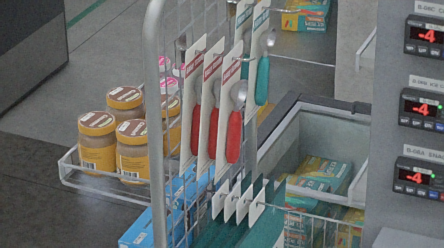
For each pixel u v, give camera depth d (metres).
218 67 1.737
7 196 4.371
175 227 1.978
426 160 2.028
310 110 3.250
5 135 4.806
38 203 4.325
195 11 5.970
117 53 5.521
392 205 2.109
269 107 3.880
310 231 2.978
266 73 1.916
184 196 1.870
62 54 5.340
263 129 3.119
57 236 4.124
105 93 5.142
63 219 4.225
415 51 1.896
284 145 3.206
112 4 6.077
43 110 5.004
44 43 5.162
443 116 1.934
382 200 2.114
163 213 1.772
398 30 1.924
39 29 5.094
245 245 1.921
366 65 2.032
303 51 3.428
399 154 2.047
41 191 4.402
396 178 2.040
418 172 2.012
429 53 1.886
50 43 5.213
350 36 3.246
